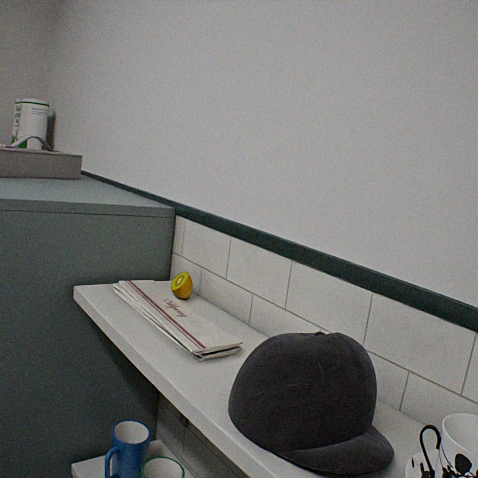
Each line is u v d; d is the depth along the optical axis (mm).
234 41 761
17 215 669
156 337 609
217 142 798
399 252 518
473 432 359
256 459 383
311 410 382
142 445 774
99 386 844
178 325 617
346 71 576
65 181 1045
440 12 462
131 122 1070
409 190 507
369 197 552
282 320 672
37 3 1610
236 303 756
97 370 835
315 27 617
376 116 541
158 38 975
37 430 758
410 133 504
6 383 700
